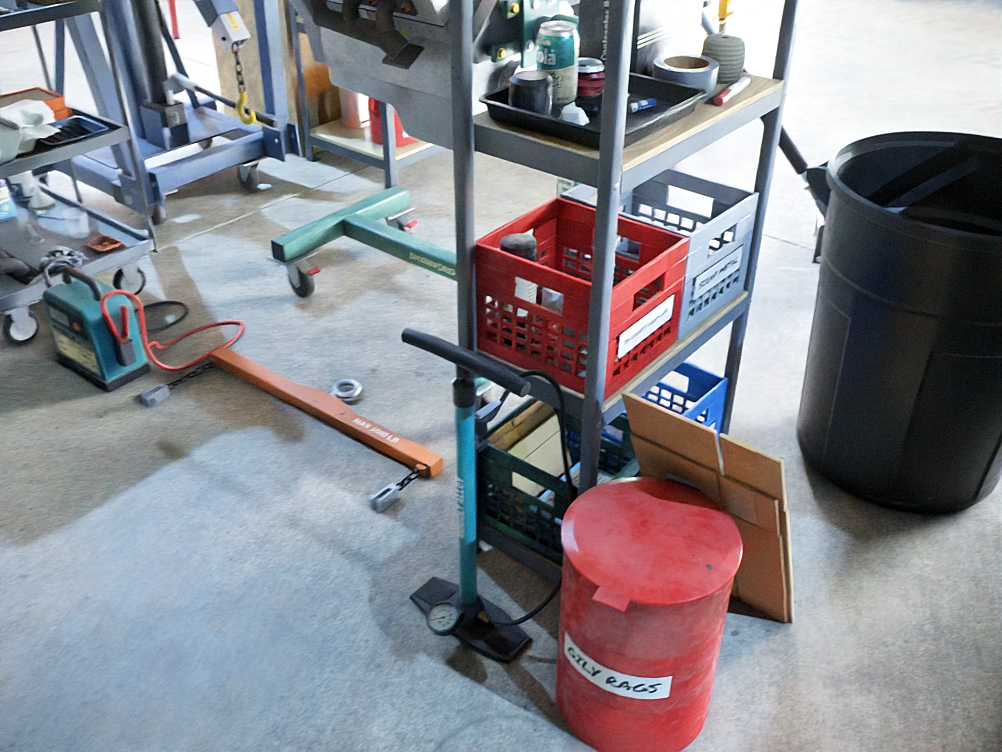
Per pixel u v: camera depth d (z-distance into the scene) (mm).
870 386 1968
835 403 2066
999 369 1855
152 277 2990
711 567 1419
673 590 1383
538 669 1747
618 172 1337
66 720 1655
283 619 1844
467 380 1532
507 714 1667
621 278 1749
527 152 1438
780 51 1648
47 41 5235
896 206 2202
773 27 5515
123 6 3226
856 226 1857
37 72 4764
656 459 1599
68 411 2403
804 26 5535
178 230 3270
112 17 3217
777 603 1778
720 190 1826
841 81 4671
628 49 1244
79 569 1952
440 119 2296
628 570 1411
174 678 1729
